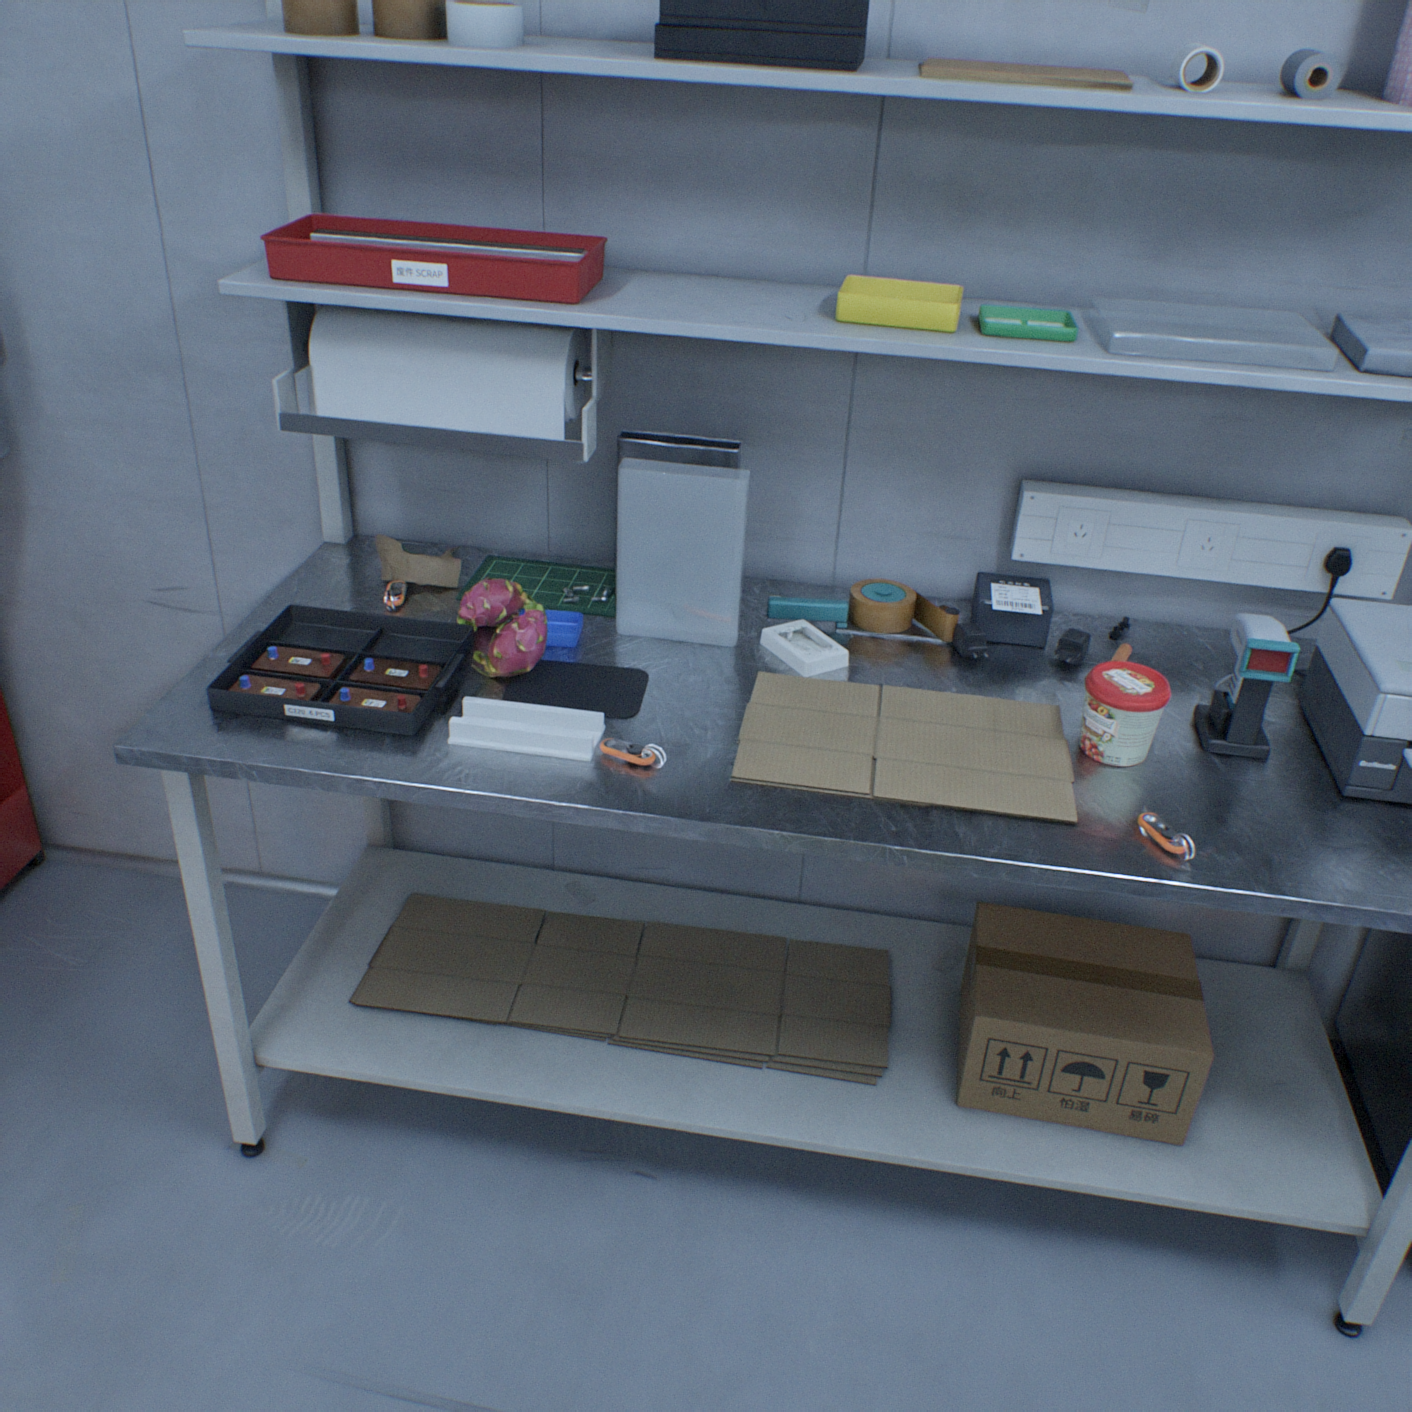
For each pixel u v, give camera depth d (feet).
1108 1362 6.535
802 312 6.227
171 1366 6.281
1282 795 5.912
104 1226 6.923
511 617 6.896
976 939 7.244
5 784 9.208
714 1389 6.315
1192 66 6.032
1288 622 7.290
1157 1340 6.652
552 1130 7.616
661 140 6.538
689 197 6.652
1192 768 6.071
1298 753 6.231
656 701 6.357
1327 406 6.686
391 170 6.810
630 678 6.521
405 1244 6.918
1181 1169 6.764
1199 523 6.863
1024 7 6.017
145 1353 6.331
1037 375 6.829
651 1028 7.396
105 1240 6.851
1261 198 6.260
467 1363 6.367
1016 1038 6.743
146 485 7.956
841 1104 7.029
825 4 5.401
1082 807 5.751
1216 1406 6.364
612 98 6.476
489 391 6.551
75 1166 7.240
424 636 6.760
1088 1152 6.830
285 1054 7.142
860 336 5.905
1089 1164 6.763
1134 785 5.923
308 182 6.730
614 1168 7.405
